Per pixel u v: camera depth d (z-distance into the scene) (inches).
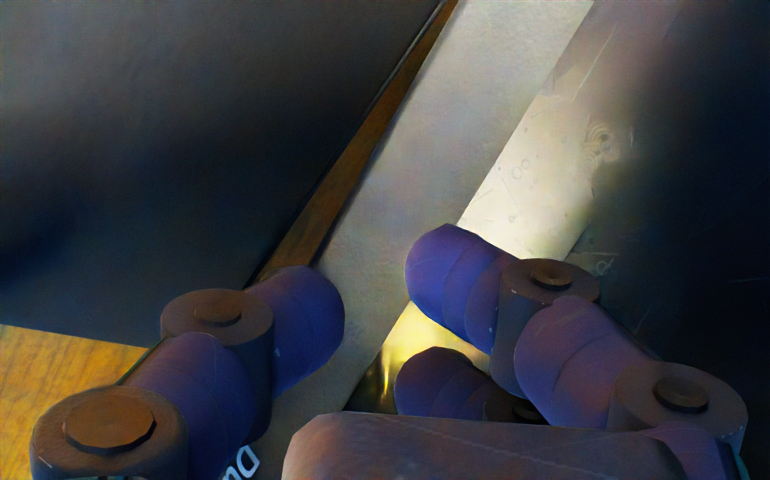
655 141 7.71
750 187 7.24
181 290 13.22
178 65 10.89
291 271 4.61
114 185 11.34
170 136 11.45
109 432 3.31
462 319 4.26
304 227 14.88
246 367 4.01
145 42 10.42
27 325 11.76
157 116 11.14
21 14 9.29
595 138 8.03
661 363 3.53
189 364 3.79
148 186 11.69
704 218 7.44
